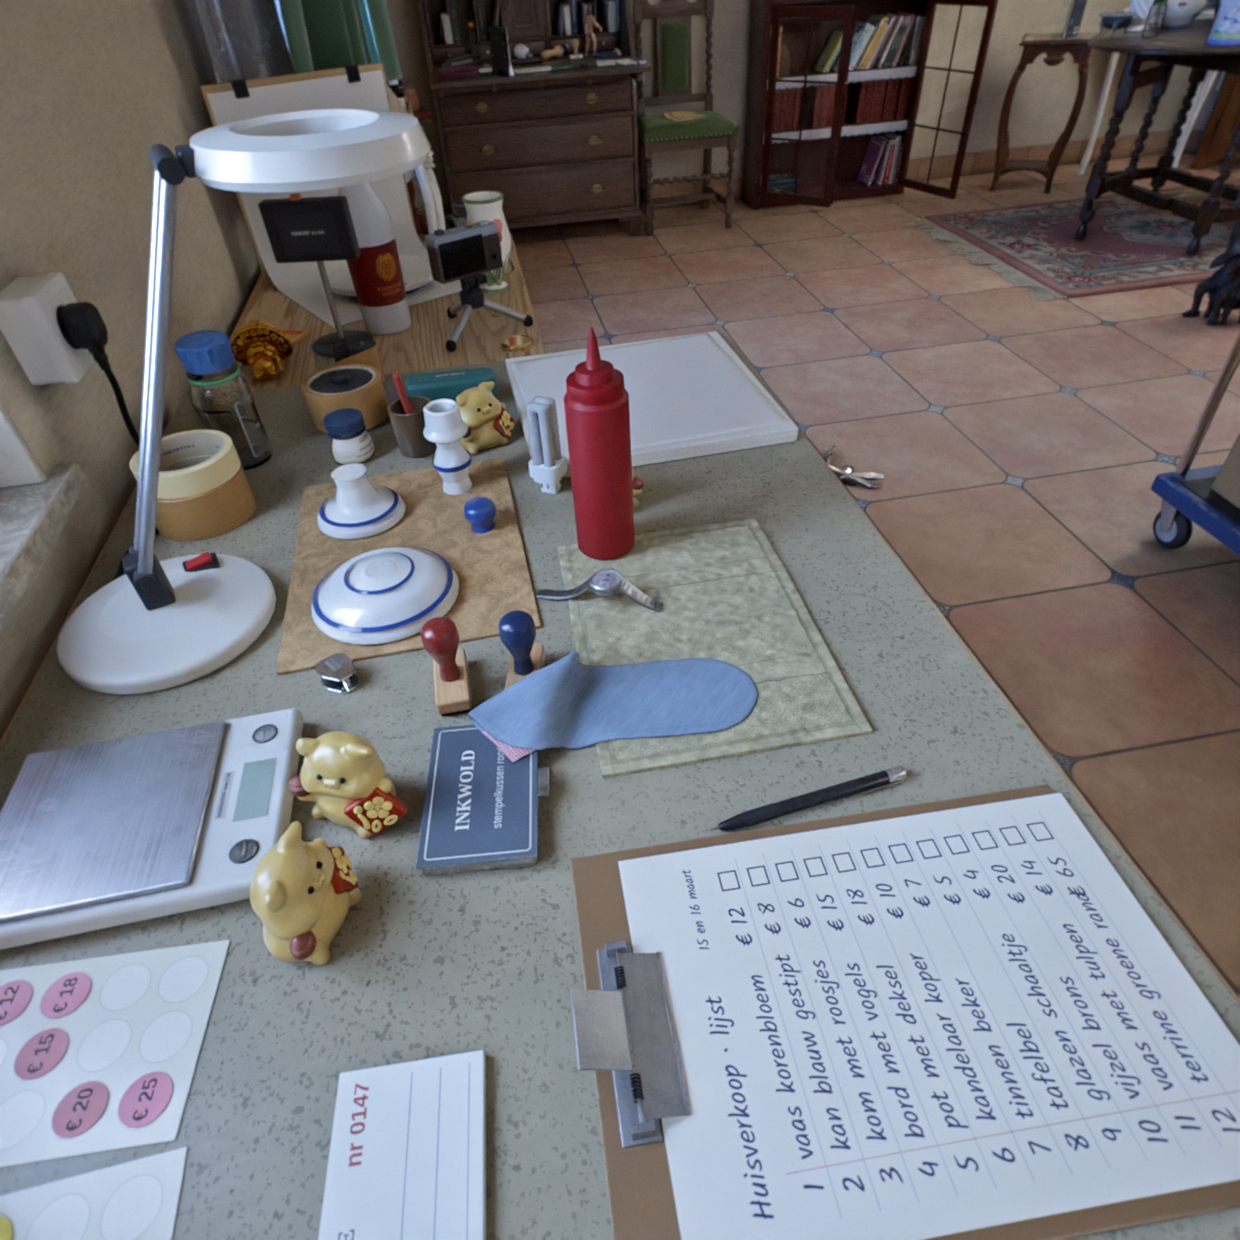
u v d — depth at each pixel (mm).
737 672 625
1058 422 2423
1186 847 1331
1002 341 2886
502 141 3701
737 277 3537
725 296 3367
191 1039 440
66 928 480
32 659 703
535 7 3616
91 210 948
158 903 484
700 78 4096
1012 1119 390
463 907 492
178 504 783
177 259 1193
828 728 581
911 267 3521
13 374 742
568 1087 413
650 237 4045
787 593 698
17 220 791
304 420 1006
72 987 465
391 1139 393
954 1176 374
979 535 2011
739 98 4185
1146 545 1948
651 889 491
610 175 3872
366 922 488
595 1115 403
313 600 701
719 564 734
